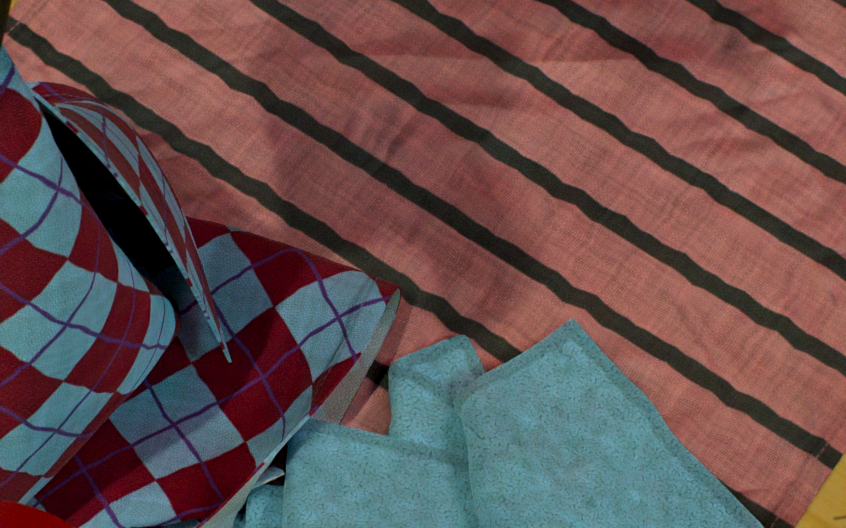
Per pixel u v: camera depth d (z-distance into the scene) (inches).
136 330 26.38
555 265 30.40
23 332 24.58
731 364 29.86
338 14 31.89
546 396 29.41
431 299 30.18
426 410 29.14
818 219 30.72
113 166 24.81
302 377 29.15
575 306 30.16
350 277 29.52
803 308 30.20
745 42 31.79
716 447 29.41
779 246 30.55
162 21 31.81
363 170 30.92
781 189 30.89
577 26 31.86
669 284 30.30
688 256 30.48
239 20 31.82
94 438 29.01
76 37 31.69
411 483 28.50
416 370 29.38
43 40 31.67
